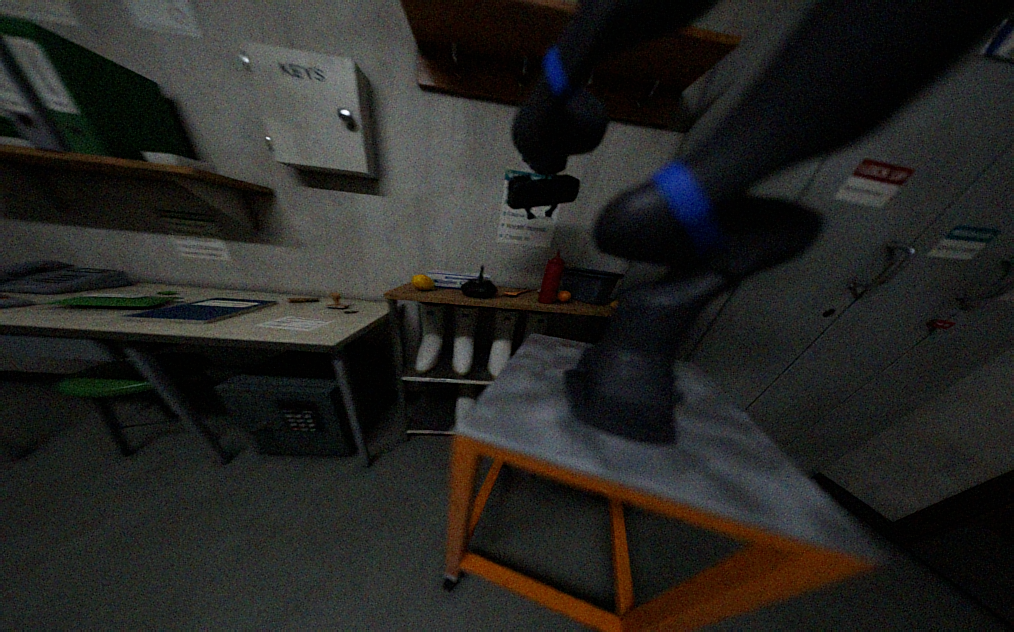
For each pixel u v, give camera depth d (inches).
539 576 26.23
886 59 5.81
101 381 29.17
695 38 21.03
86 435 36.88
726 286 11.57
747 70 23.08
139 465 33.34
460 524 17.04
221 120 27.97
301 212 33.26
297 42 25.02
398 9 24.12
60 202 31.57
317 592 23.38
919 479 32.23
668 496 9.70
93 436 36.83
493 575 20.95
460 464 13.27
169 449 36.05
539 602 19.80
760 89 7.36
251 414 31.55
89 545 24.97
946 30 5.34
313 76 24.28
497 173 31.74
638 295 13.18
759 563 10.68
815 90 6.56
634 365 13.46
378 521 29.73
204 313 26.46
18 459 32.41
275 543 26.66
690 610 13.32
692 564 28.72
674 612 14.28
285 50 23.28
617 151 30.98
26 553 23.94
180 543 25.85
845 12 5.77
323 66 23.94
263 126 28.39
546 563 27.39
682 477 10.43
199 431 30.80
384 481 34.66
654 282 14.22
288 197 32.27
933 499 31.10
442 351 43.21
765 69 7.32
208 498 30.27
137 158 24.50
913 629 25.16
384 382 47.29
